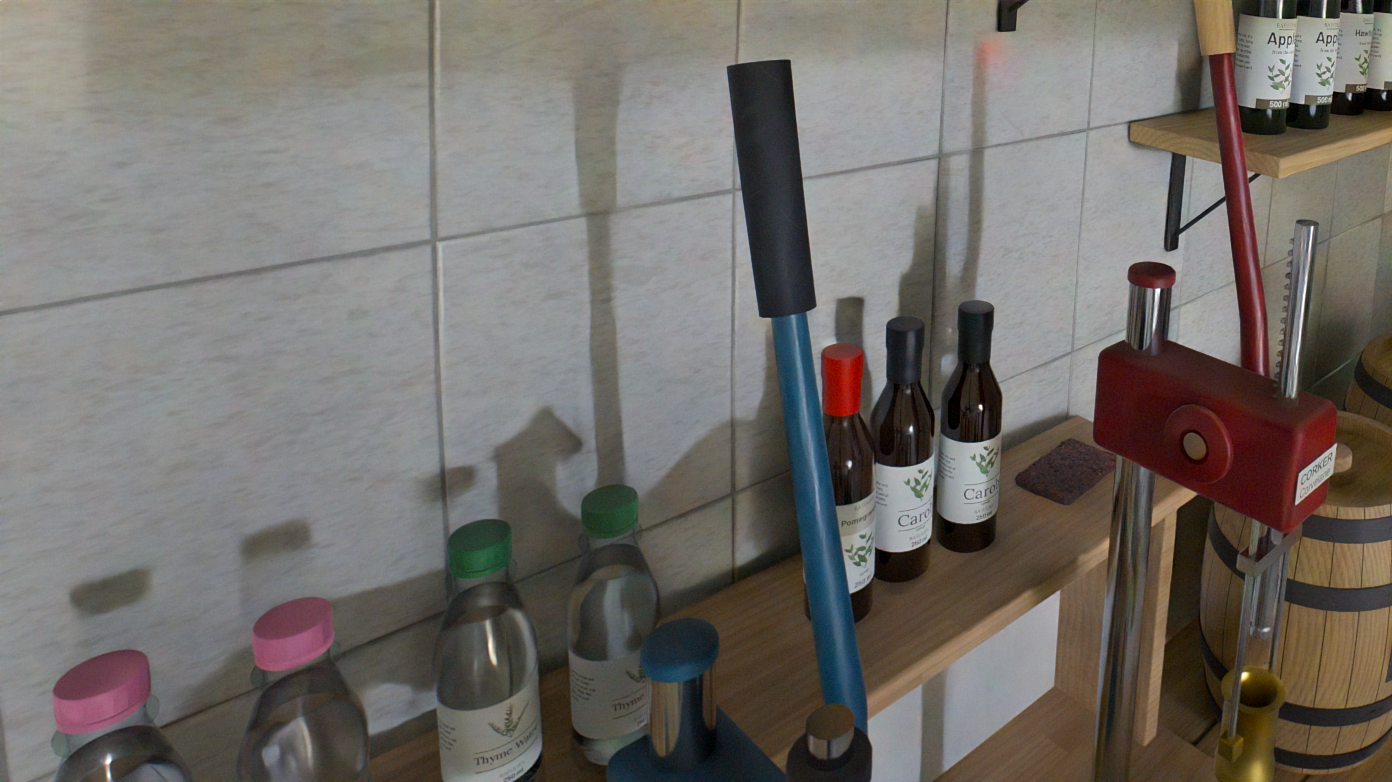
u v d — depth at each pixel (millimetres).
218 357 481
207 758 489
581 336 642
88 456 442
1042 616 1029
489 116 580
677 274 695
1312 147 1050
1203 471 619
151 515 463
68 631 440
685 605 726
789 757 345
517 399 611
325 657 533
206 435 480
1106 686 703
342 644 539
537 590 632
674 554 714
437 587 580
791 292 432
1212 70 701
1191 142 1053
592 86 631
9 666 423
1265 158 999
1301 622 1015
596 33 629
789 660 663
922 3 851
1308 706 1024
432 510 574
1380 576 1020
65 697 370
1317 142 1077
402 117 542
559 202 621
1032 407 1035
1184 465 628
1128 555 689
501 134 587
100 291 440
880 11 816
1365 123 1210
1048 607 1035
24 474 423
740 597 721
